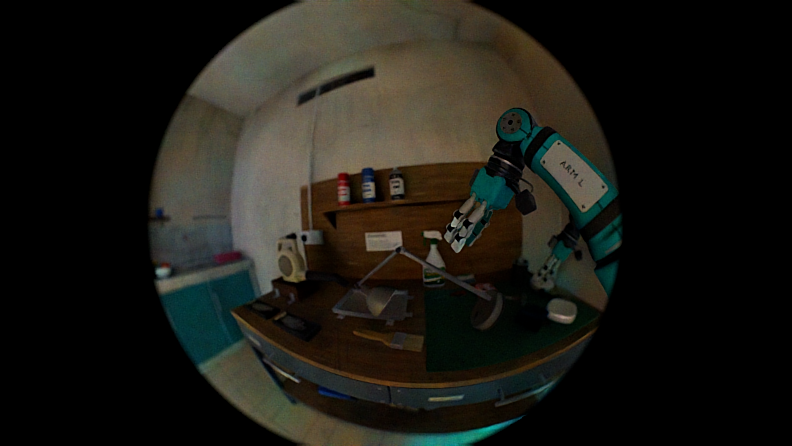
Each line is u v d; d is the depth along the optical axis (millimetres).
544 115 490
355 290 670
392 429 249
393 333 357
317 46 682
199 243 825
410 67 753
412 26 561
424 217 775
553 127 456
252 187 1140
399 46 754
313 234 890
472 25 417
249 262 1109
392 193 696
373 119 835
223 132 1001
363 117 850
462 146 724
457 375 188
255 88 885
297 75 966
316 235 884
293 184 990
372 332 366
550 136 89
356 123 862
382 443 216
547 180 109
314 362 247
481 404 278
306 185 938
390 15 455
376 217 832
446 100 722
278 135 1042
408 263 801
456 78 686
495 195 178
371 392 217
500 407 213
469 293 528
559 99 304
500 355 195
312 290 656
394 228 812
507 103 614
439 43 670
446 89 713
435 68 712
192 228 751
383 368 242
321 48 718
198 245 810
